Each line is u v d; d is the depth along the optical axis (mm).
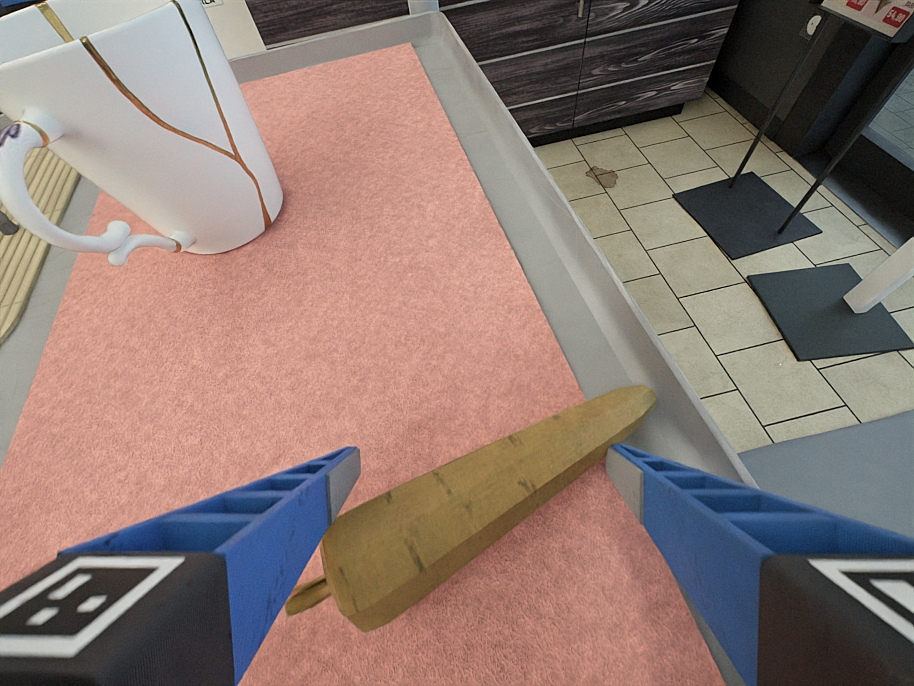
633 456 117
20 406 184
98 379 184
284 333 186
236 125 183
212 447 160
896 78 902
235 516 81
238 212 204
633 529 129
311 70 327
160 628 53
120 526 147
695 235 1338
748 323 1144
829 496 890
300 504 94
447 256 202
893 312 1115
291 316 191
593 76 1421
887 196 1318
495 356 168
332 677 117
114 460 161
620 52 1373
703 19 1343
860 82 1281
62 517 151
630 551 126
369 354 175
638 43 1362
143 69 142
